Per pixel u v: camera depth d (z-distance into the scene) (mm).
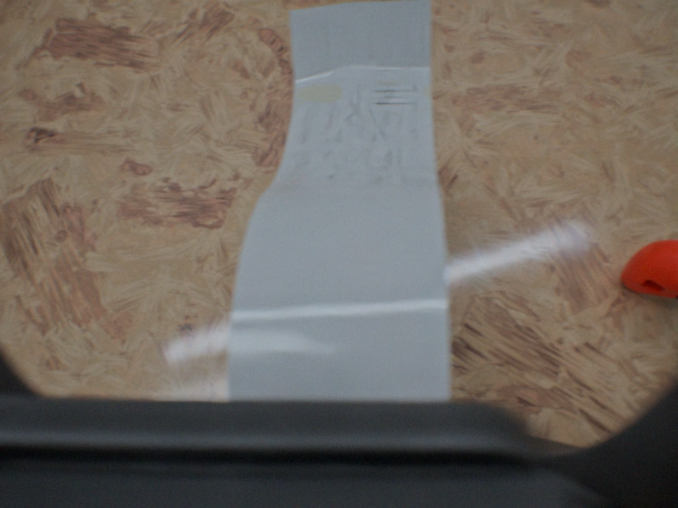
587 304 269
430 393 109
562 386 258
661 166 290
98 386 270
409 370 110
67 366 274
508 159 296
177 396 267
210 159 306
